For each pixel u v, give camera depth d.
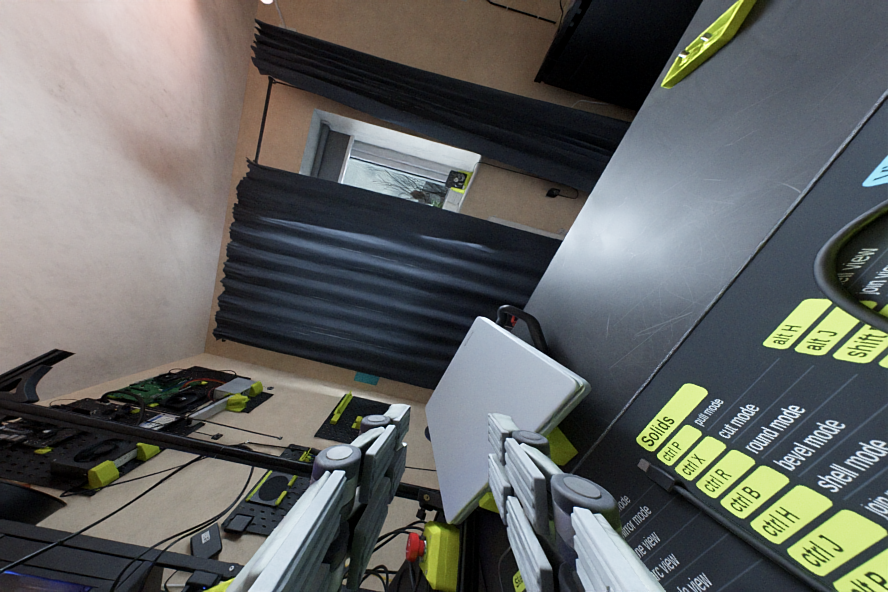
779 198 0.140
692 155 0.210
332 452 0.067
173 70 0.905
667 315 0.174
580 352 0.241
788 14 0.180
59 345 0.919
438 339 1.433
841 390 0.094
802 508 0.092
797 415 0.102
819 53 0.151
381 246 1.248
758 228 0.144
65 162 0.756
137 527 0.633
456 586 0.249
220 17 0.972
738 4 0.220
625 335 0.200
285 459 0.339
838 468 0.088
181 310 1.340
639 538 0.134
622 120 1.091
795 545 0.090
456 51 1.110
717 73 0.221
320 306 1.353
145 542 0.608
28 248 0.756
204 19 0.929
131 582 0.409
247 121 1.217
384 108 1.058
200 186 1.166
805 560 0.087
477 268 1.290
